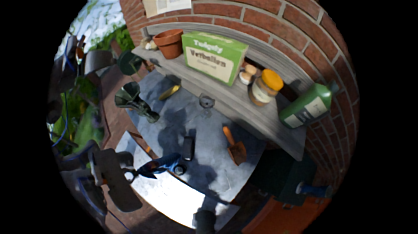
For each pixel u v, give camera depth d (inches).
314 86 3.36
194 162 17.76
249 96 9.97
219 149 19.10
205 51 8.42
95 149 8.27
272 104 9.53
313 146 8.78
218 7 6.60
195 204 15.15
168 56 12.81
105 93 71.64
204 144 19.65
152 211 26.51
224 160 17.92
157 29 14.69
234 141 18.09
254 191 34.85
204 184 15.38
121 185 4.10
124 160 16.27
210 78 11.14
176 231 18.73
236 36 8.56
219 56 8.01
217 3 6.08
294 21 2.50
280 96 10.20
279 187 9.90
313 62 3.76
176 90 25.43
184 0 10.75
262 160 24.71
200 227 7.52
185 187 17.68
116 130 51.91
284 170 12.41
